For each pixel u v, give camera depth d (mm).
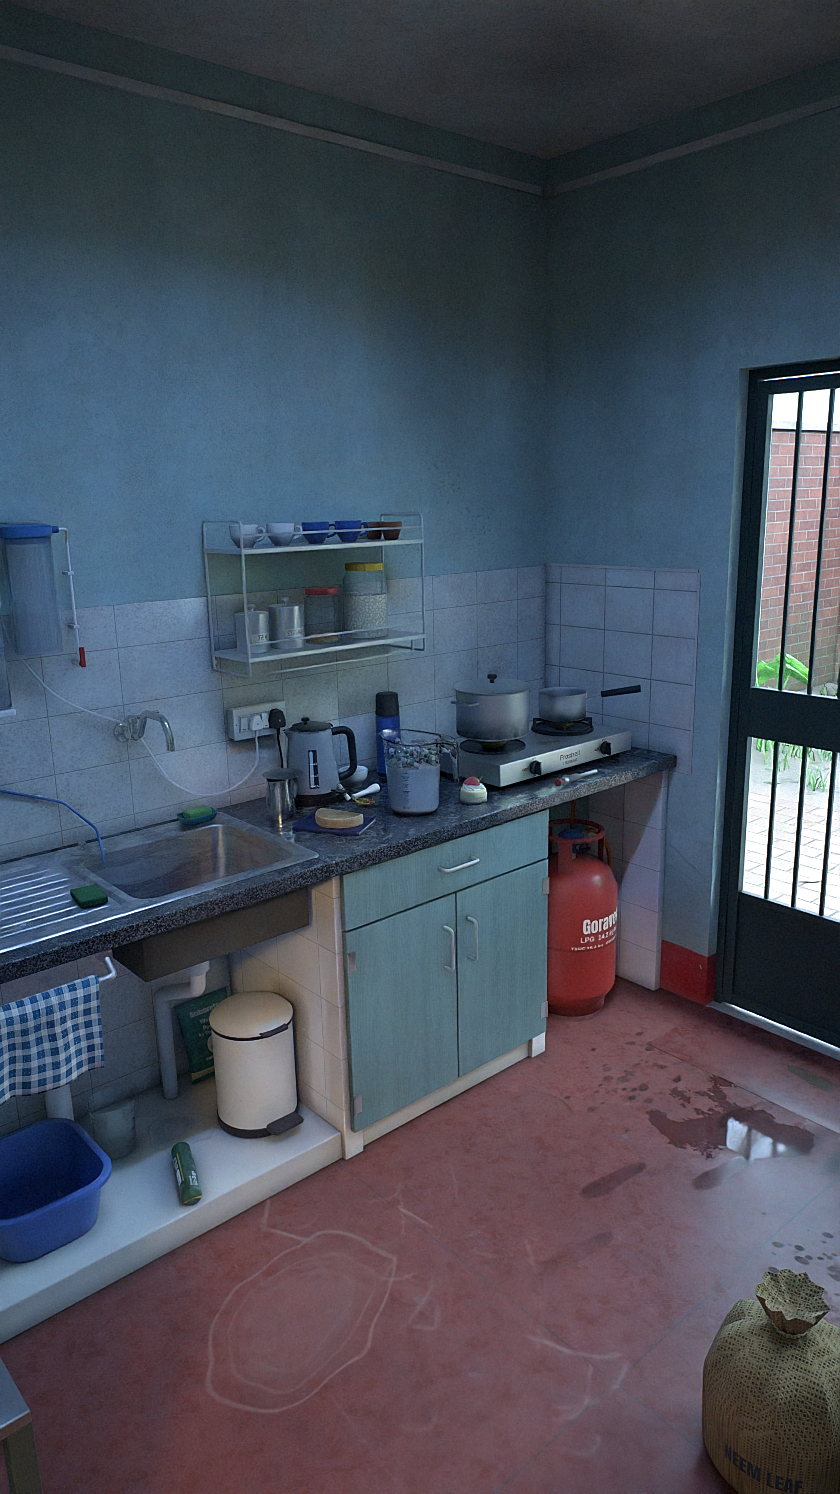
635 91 2725
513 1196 2507
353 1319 2144
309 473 2876
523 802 2838
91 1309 2187
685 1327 2103
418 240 2985
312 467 2879
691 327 2987
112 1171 2514
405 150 2899
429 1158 2658
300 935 2624
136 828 2692
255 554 2805
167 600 2641
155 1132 2665
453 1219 2432
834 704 2918
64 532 2443
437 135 2964
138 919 2104
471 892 2769
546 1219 2425
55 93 2258
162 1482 1797
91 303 2390
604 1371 2002
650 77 2635
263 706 2848
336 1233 2395
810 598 8479
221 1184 2456
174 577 2656
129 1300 2209
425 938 2680
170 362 2545
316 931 2560
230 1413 1930
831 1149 2656
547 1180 2562
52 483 2404
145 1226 2320
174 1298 2212
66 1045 1966
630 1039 3211
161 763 2713
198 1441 1874
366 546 2796
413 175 2932
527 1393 1958
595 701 3530
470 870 2750
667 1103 2872
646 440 3177
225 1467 1822
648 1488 1766
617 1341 2072
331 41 2383
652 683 3330
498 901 2851
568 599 3538
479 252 3146
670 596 3215
